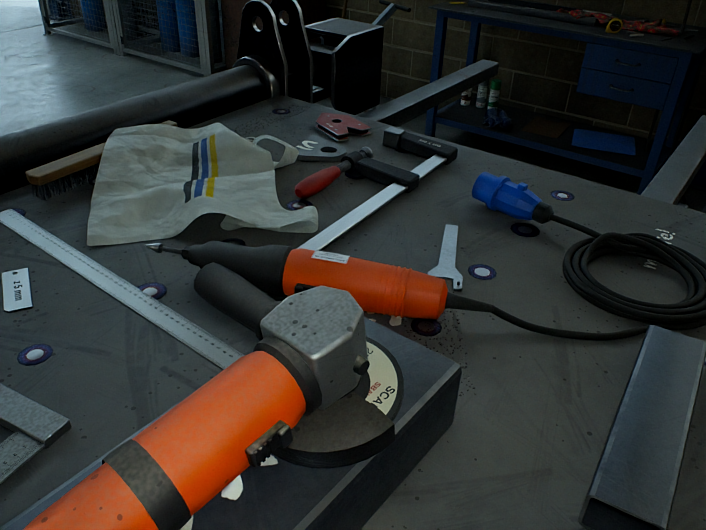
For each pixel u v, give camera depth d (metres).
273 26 1.349
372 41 1.616
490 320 0.747
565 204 1.007
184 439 0.384
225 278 0.519
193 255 0.772
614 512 0.527
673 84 3.180
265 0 4.573
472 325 0.737
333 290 0.470
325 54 1.525
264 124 1.260
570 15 3.453
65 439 0.576
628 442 0.543
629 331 0.724
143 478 0.365
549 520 0.522
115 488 0.362
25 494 0.526
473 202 1.003
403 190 1.004
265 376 0.418
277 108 1.341
